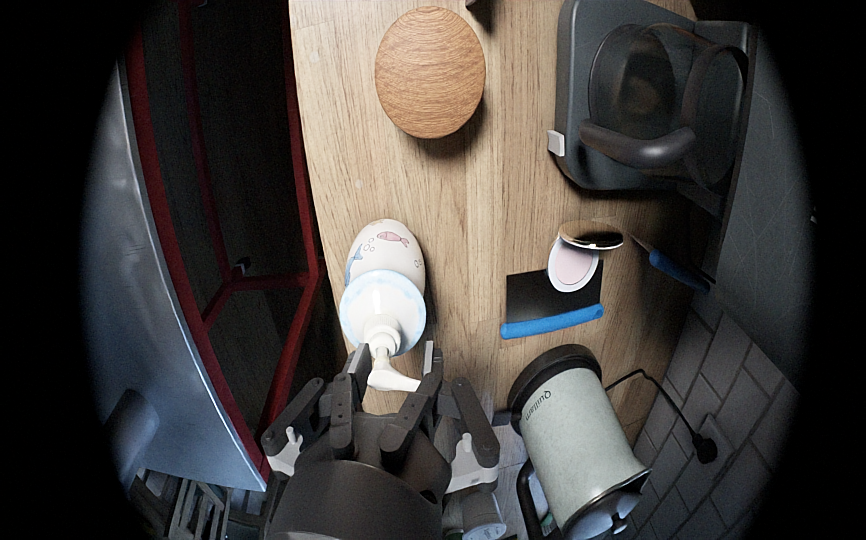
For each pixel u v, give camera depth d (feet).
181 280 1.154
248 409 5.360
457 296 1.298
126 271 0.959
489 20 0.889
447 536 2.197
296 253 4.232
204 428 1.399
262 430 1.956
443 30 0.710
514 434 1.757
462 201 1.137
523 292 1.322
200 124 2.752
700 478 1.377
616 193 1.206
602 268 1.343
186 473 1.584
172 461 1.521
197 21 2.680
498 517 1.855
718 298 0.447
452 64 0.742
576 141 0.962
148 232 0.922
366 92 0.936
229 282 3.510
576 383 1.351
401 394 1.485
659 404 1.860
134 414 1.151
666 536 1.617
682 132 0.554
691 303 1.543
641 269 1.395
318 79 0.892
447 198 1.125
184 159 3.358
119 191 0.823
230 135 3.399
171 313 1.084
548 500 1.179
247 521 4.960
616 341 1.573
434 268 1.231
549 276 1.277
